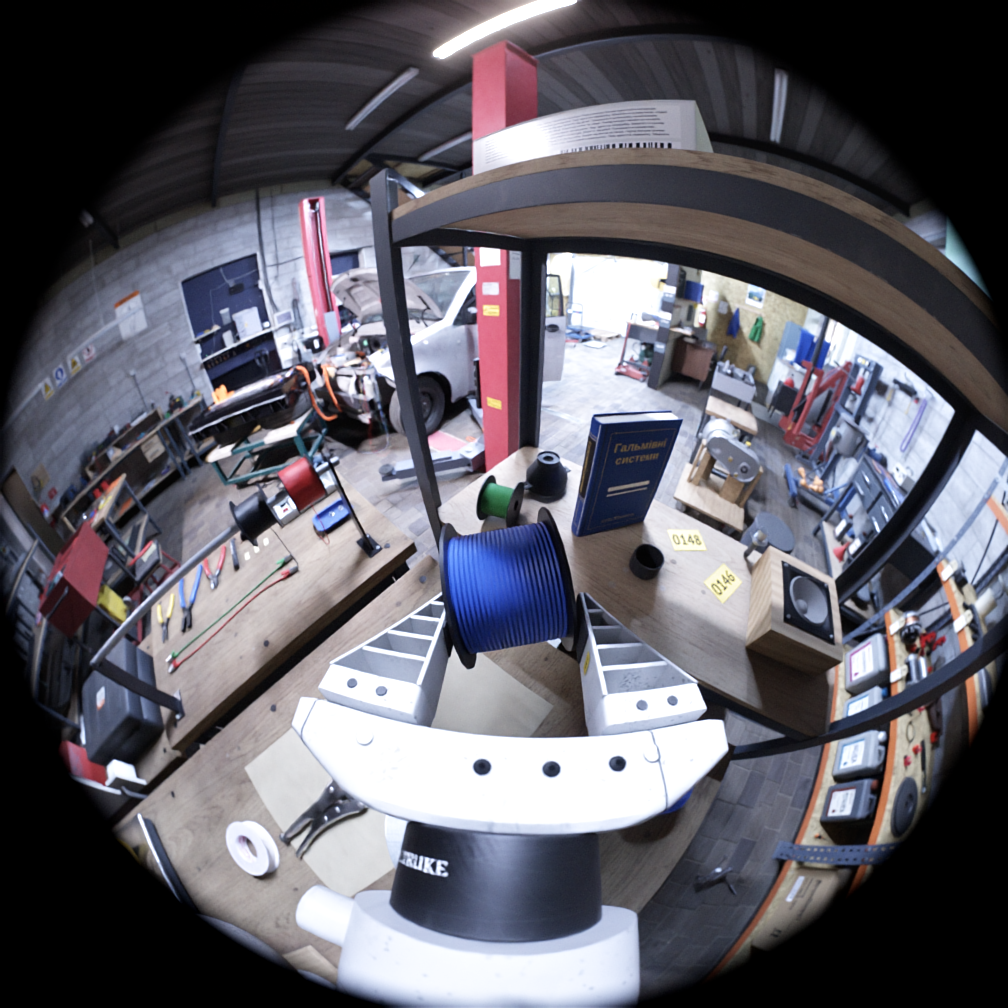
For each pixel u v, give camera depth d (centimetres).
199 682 28.8
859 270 6.5
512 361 147.8
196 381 226.7
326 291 258.4
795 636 27.0
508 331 133.8
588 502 46.8
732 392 188.8
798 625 28.0
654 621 39.4
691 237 21.5
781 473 227.1
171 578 23.2
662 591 43.3
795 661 27.9
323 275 242.4
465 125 145.4
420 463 46.7
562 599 13.4
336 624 57.4
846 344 188.3
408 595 50.9
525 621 13.4
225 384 272.5
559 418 287.1
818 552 148.0
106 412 109.4
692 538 51.5
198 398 218.2
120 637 13.4
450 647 12.9
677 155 6.8
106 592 61.5
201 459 263.4
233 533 32.0
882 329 12.5
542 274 46.6
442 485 207.6
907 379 72.2
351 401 221.0
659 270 298.5
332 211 247.2
